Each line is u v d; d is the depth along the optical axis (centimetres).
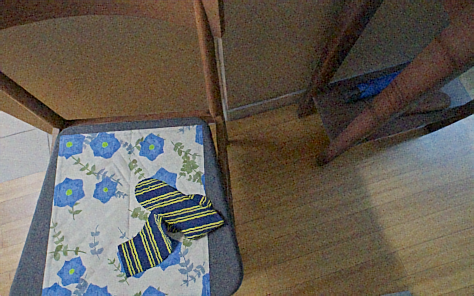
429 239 98.6
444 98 87.9
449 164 106.3
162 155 60.2
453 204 102.0
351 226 99.8
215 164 60.0
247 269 95.8
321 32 72.9
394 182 104.3
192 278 53.3
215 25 41.7
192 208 56.5
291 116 111.9
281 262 96.5
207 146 60.9
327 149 91.8
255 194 103.1
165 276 53.4
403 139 109.1
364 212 101.2
